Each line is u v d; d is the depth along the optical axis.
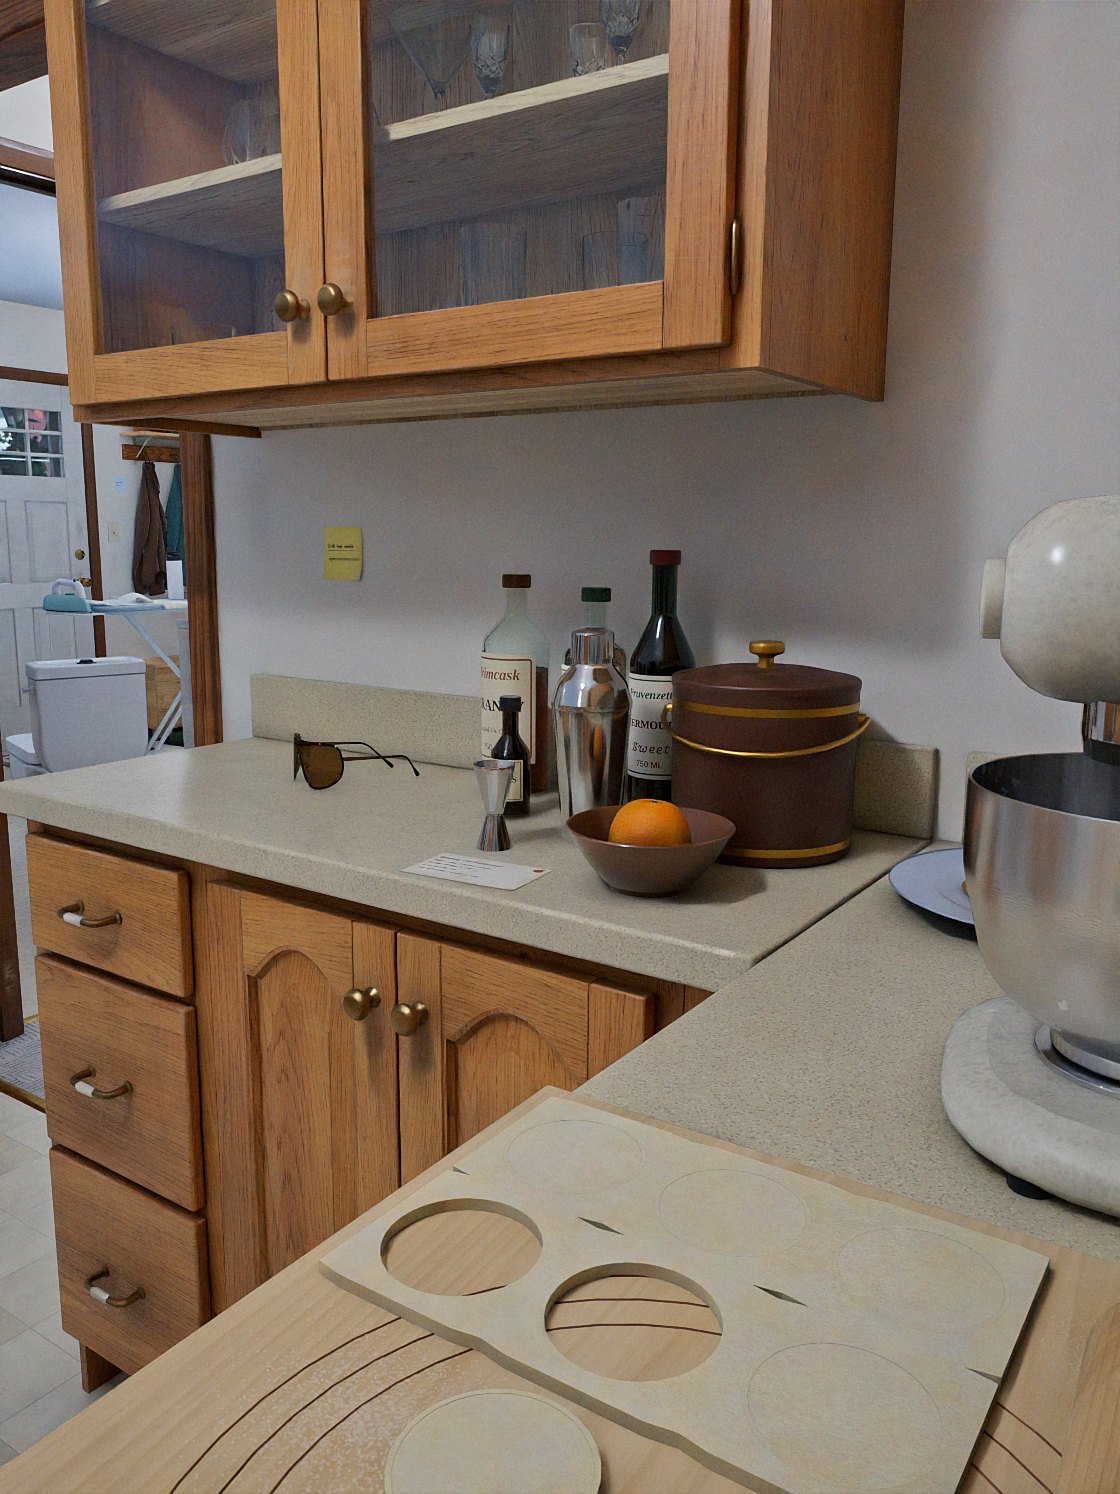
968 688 1.214
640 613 1.426
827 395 1.256
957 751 1.230
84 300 1.437
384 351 1.176
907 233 1.185
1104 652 0.569
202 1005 1.362
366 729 1.692
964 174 1.146
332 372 1.219
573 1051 1.029
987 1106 0.599
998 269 1.141
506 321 1.087
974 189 1.143
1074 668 0.581
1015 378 1.146
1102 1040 0.579
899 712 1.260
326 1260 0.477
